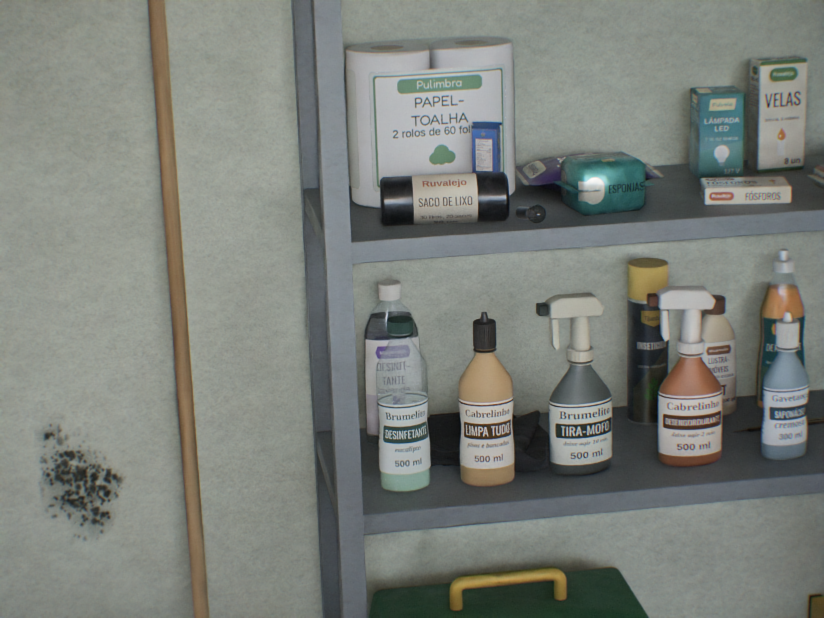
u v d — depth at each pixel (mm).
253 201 2438
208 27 2362
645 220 2195
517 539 2644
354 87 2272
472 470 2314
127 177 2402
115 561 2555
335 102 2085
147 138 2391
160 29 2296
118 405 2490
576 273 2540
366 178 2298
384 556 2618
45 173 2383
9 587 2541
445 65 2280
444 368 2550
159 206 2420
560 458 2338
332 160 2104
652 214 2224
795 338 2333
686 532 2684
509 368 2565
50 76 2348
